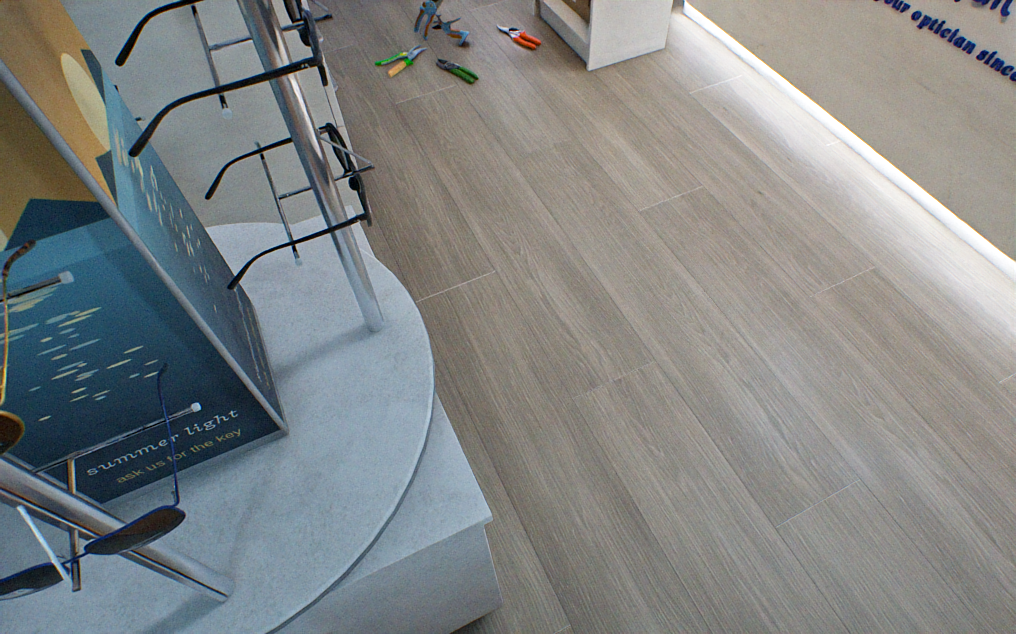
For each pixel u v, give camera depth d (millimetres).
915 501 1279
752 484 1310
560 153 1942
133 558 449
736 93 2105
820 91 1881
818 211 1771
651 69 2197
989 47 1395
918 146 1650
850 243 1698
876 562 1211
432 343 1538
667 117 2035
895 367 1466
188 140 1281
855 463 1331
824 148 1930
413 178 1891
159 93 1185
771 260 1668
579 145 1962
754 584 1194
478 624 1165
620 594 1190
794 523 1260
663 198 1815
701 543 1242
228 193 1417
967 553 1216
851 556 1219
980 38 1405
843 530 1249
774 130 1986
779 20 1922
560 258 1689
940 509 1268
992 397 1414
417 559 700
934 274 1628
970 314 1550
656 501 1294
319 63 417
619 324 1558
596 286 1630
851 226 1735
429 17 2258
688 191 1830
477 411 1426
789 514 1271
